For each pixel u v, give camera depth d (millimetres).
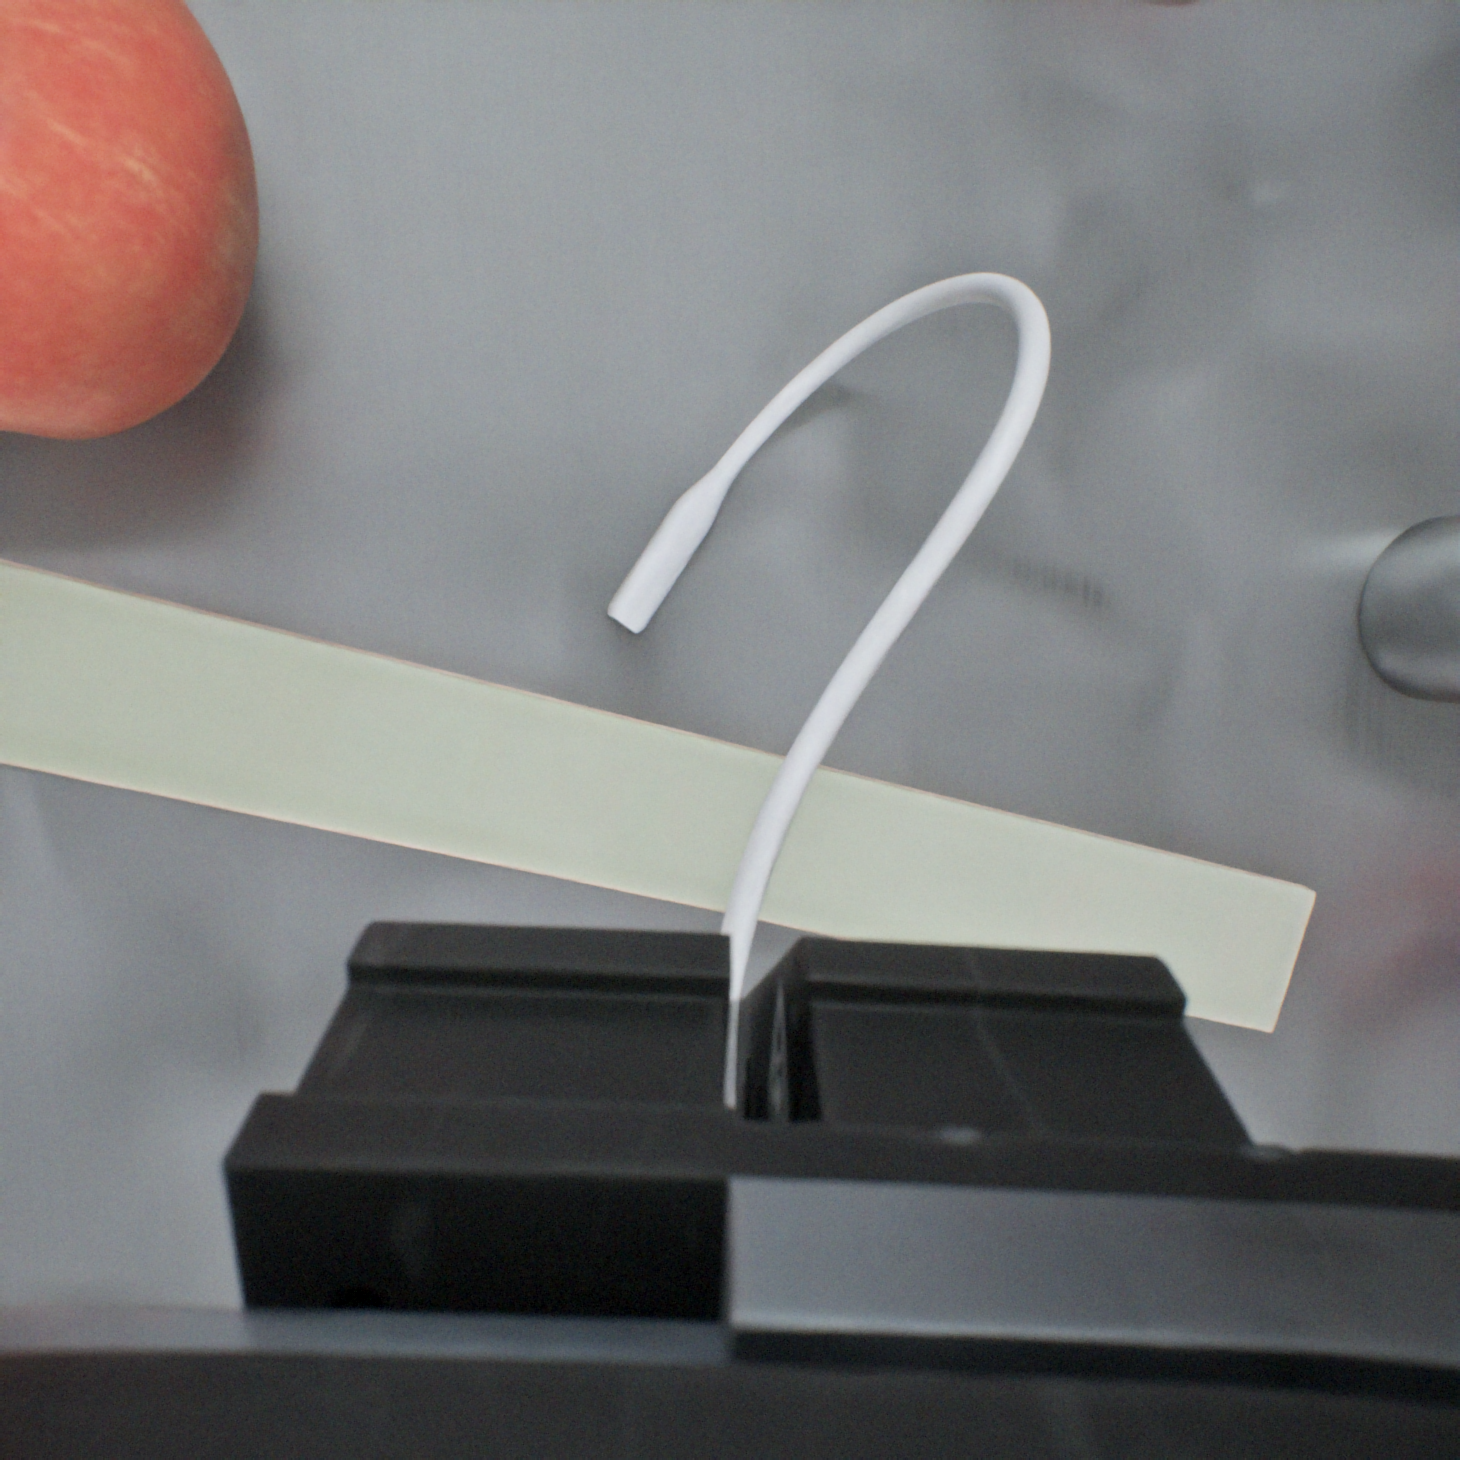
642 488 236
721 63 228
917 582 156
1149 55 245
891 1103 66
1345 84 255
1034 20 240
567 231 227
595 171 226
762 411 231
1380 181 260
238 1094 237
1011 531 254
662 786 241
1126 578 261
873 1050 71
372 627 230
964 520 157
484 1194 56
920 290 207
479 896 241
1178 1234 54
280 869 233
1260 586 268
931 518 250
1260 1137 289
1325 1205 56
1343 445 267
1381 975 290
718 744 242
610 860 241
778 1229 53
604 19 223
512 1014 72
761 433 231
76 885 225
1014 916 261
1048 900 263
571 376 231
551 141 224
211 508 221
